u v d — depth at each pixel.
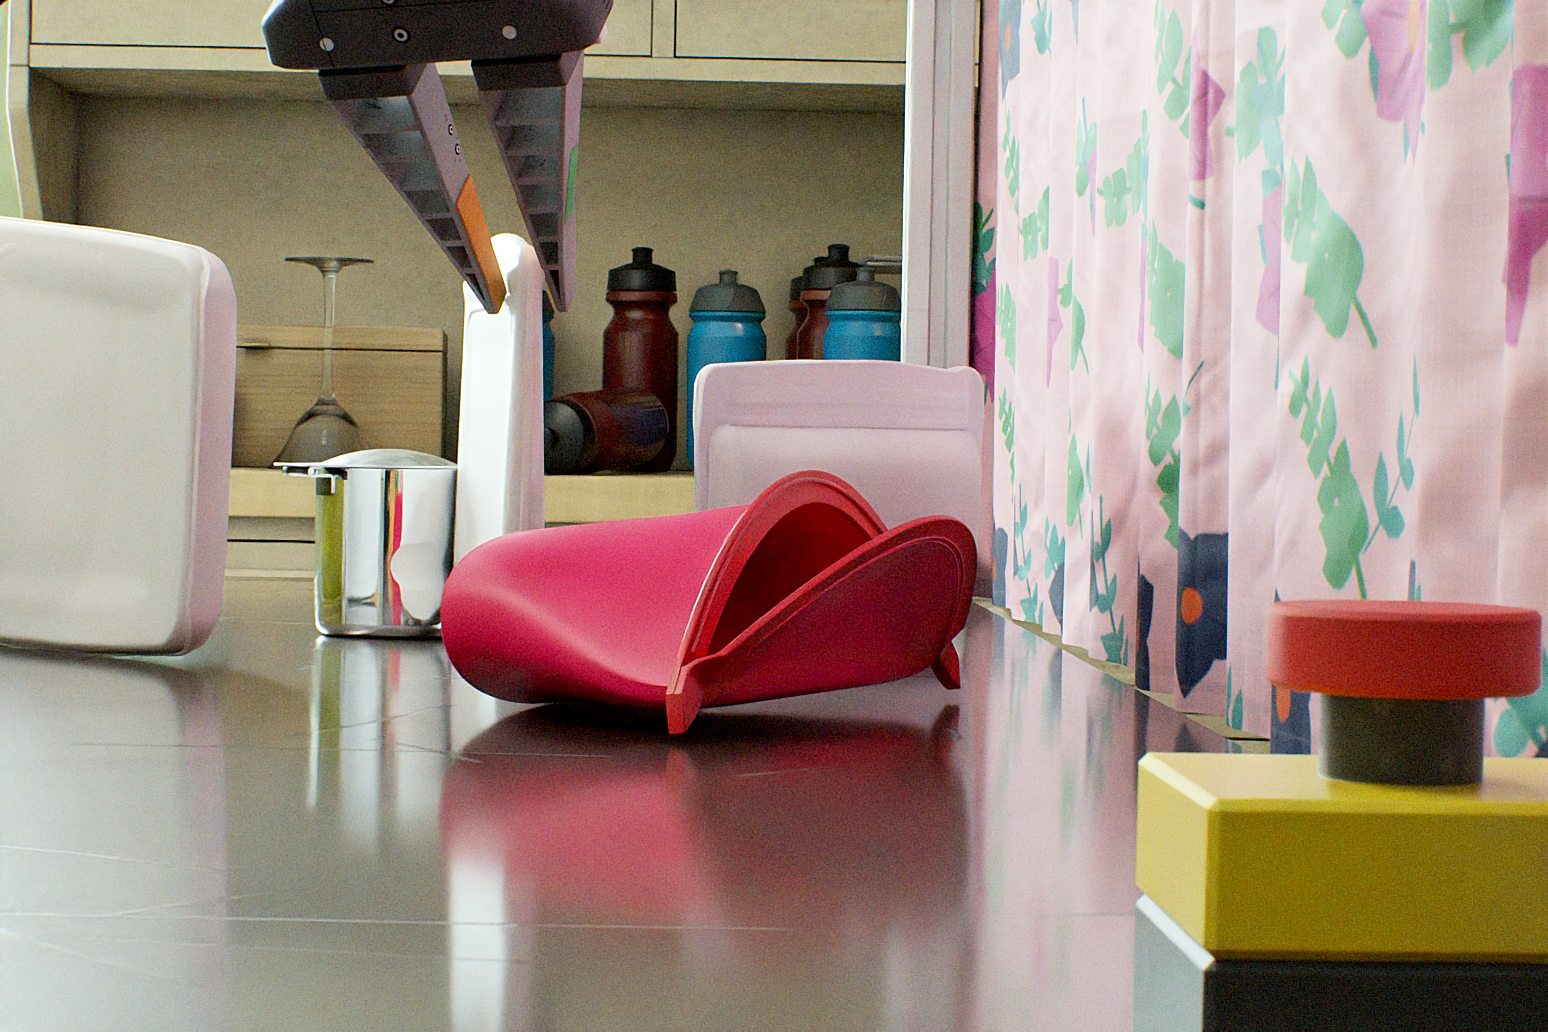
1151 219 1.396
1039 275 1.851
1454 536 0.902
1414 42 0.987
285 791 0.947
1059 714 1.257
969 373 1.627
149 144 3.390
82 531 1.462
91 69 3.115
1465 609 0.495
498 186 3.406
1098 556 1.567
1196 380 1.279
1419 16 0.978
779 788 0.981
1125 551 1.532
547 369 3.289
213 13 3.105
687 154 3.412
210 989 0.617
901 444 1.560
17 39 3.097
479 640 1.191
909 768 1.047
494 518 1.500
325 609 1.622
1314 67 1.068
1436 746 0.489
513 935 0.690
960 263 2.128
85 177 3.388
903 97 3.248
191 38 3.105
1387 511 1.011
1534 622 0.490
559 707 1.245
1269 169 1.185
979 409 1.635
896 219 3.423
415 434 3.122
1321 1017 0.467
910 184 2.126
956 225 2.127
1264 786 0.484
